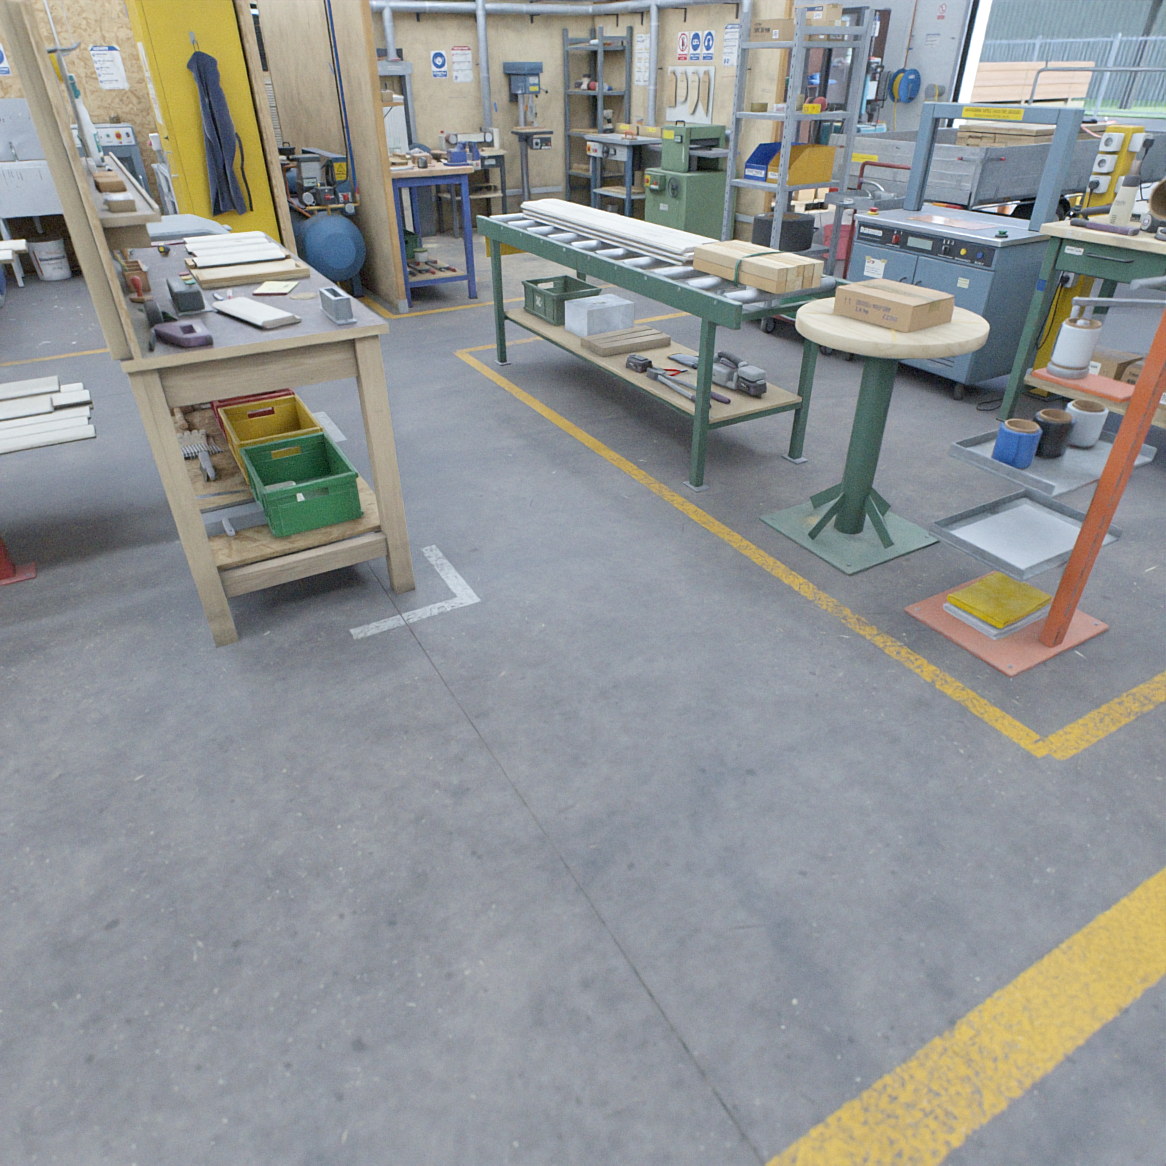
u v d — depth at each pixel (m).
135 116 6.809
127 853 1.831
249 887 1.753
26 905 1.719
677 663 2.393
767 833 1.865
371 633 2.530
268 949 1.630
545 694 2.280
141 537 3.057
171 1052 1.461
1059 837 1.849
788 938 1.641
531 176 8.761
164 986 1.566
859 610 2.617
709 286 3.105
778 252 3.071
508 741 2.124
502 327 4.669
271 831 1.880
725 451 3.689
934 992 1.544
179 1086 1.412
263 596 2.711
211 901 1.724
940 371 4.209
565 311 4.257
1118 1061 1.435
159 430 2.098
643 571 2.826
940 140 7.632
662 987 1.557
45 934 1.661
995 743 2.104
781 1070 1.427
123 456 3.692
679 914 1.689
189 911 1.704
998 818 1.896
